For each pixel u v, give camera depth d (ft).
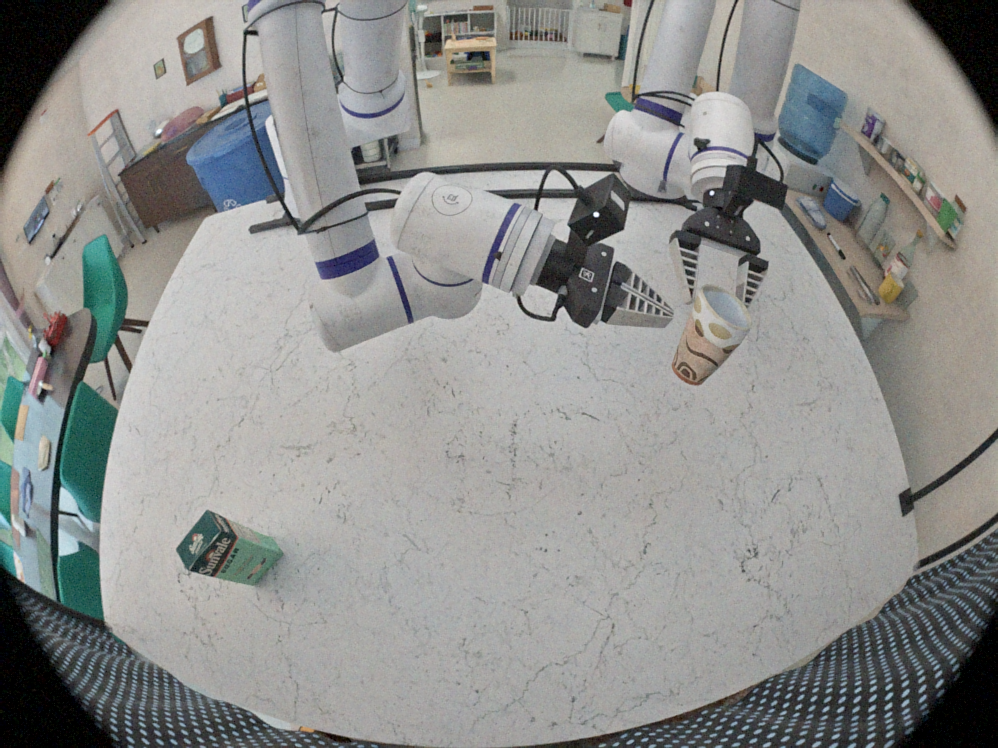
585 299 1.358
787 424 2.118
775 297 2.687
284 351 2.370
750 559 1.705
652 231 3.006
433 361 2.336
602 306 1.423
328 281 1.550
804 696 0.874
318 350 2.374
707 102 1.422
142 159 5.717
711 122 1.406
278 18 0.864
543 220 1.372
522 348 2.388
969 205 1.299
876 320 3.450
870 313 2.848
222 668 1.281
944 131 1.198
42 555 1.270
